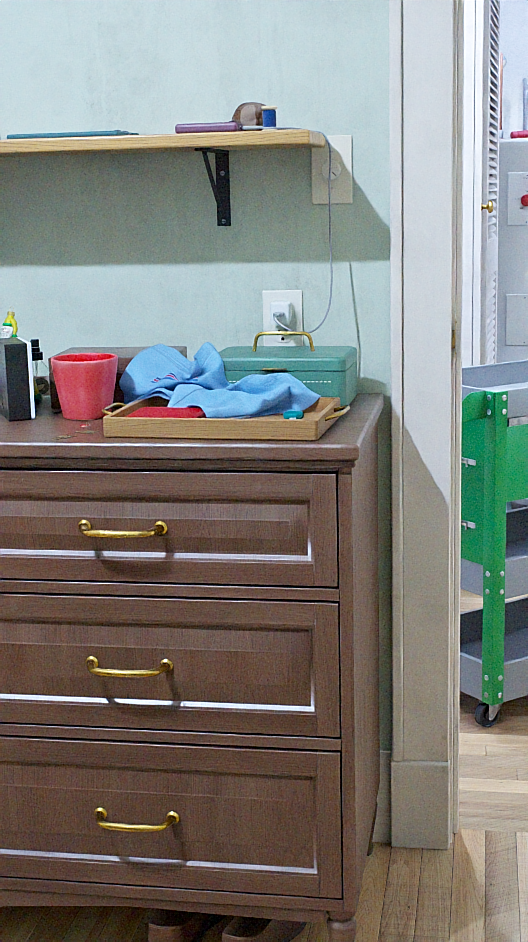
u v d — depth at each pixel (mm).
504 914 2223
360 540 1995
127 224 2323
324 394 2108
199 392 2078
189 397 2071
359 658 2000
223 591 1924
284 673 1934
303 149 2244
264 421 1867
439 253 2226
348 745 1942
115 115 2286
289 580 1901
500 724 3007
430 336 2258
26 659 2000
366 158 2230
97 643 1976
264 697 1953
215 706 1966
